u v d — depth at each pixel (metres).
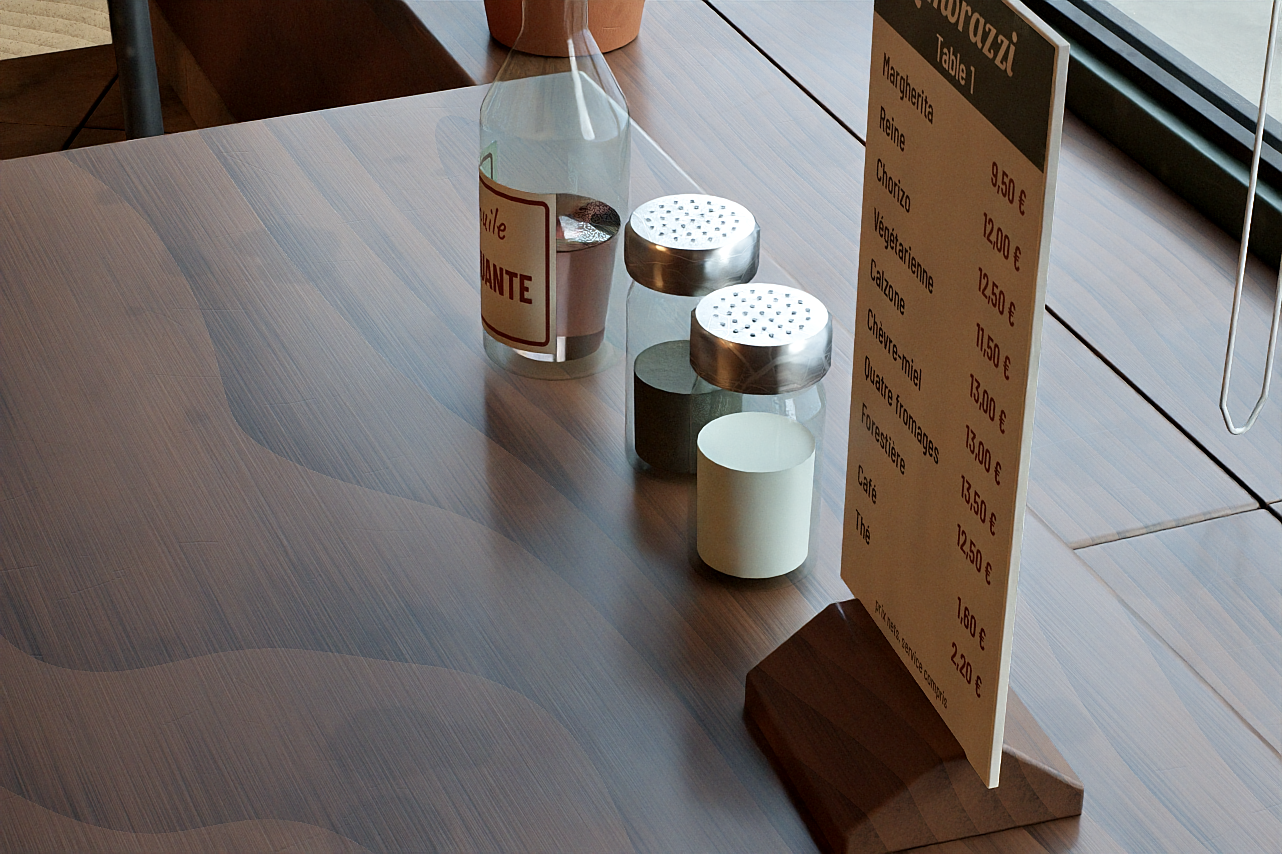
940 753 0.764
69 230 1.093
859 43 1.564
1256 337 1.278
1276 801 0.796
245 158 1.151
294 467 0.944
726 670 0.847
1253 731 0.826
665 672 0.846
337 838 0.776
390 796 0.793
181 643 0.855
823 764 0.786
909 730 0.775
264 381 0.993
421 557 0.898
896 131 0.747
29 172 1.137
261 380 0.994
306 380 0.995
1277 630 1.077
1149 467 1.179
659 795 0.795
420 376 0.998
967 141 0.703
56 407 0.976
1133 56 1.462
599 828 0.782
